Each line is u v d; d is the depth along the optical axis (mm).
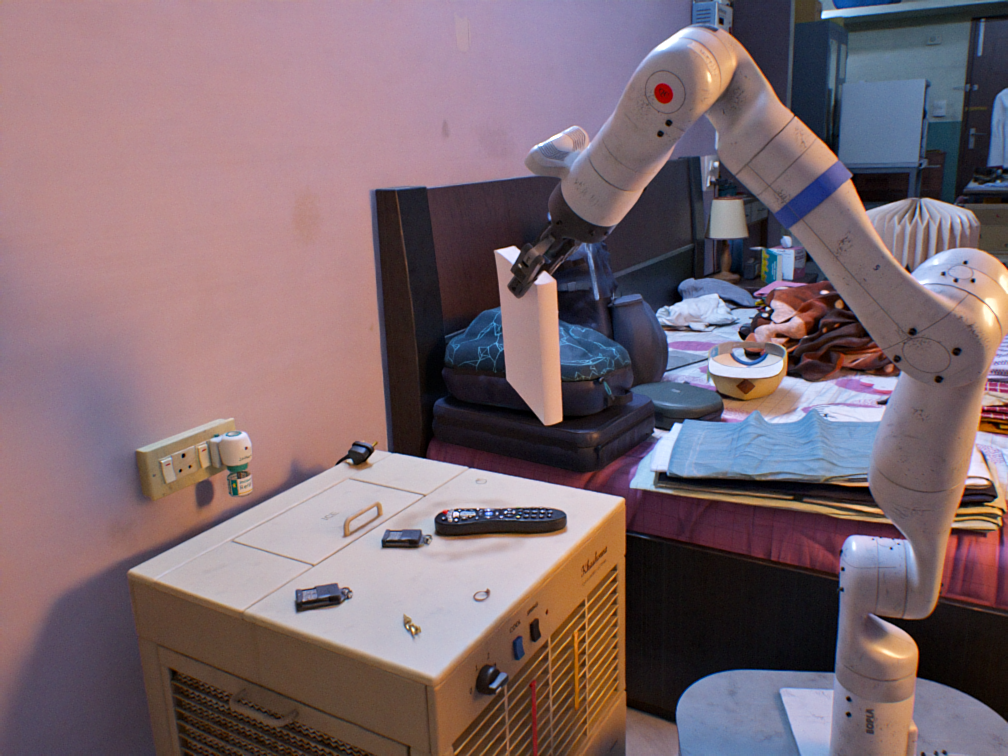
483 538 1241
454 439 1790
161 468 1325
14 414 1151
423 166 1894
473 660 987
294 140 1549
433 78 1895
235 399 1487
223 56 1394
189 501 1422
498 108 2143
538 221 2236
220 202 1417
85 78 1192
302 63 1547
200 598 1109
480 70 2055
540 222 2245
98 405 1259
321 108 1601
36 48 1129
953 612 1337
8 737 1188
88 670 1287
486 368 1699
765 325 2330
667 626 1614
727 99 761
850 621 1012
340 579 1139
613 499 1357
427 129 1894
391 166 1797
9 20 1096
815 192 711
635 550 1612
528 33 2235
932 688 1277
